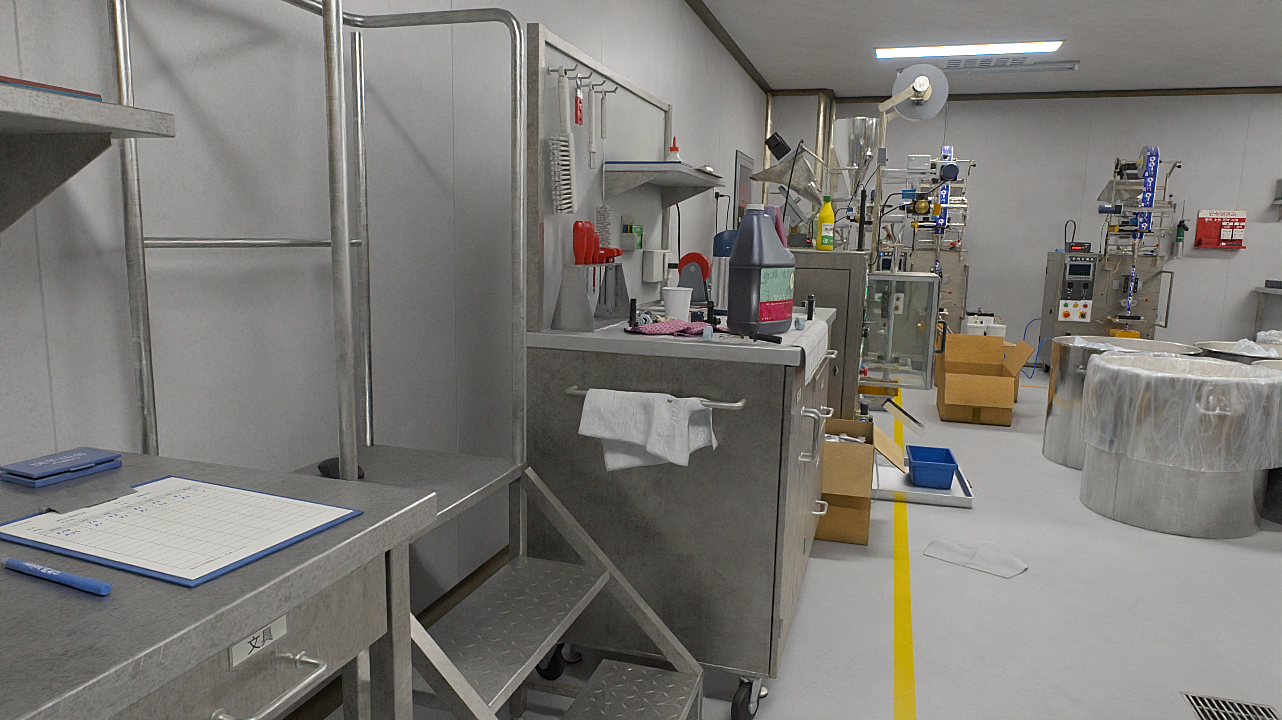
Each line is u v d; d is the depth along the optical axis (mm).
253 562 793
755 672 1768
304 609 842
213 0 1418
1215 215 6710
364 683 1206
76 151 1025
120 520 885
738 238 1802
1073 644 2209
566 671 2008
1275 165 6548
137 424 1332
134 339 1224
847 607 2399
